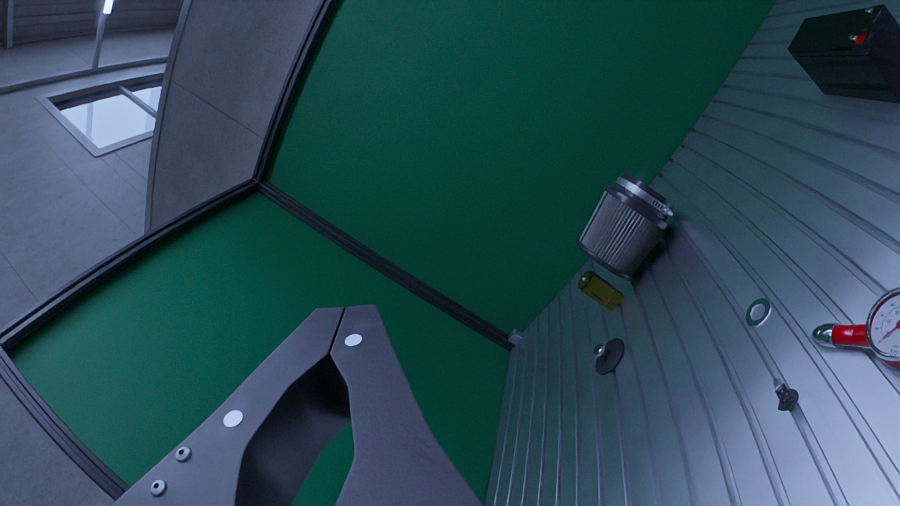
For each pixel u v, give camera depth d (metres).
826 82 0.323
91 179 1.902
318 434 0.092
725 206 0.524
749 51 0.603
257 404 0.077
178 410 0.496
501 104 0.823
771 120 0.463
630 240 0.616
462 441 0.757
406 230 1.011
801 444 0.213
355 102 0.889
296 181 1.020
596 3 0.676
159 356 0.540
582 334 0.744
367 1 0.772
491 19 0.743
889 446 0.138
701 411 0.354
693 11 0.624
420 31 0.785
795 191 0.363
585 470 0.476
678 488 0.313
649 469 0.371
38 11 2.269
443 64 0.809
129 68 3.077
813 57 0.307
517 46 0.758
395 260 1.059
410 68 0.828
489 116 0.841
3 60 1.948
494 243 0.973
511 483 0.628
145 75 3.127
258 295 0.771
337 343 0.095
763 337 0.324
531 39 0.745
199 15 0.987
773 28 0.538
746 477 0.247
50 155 1.772
